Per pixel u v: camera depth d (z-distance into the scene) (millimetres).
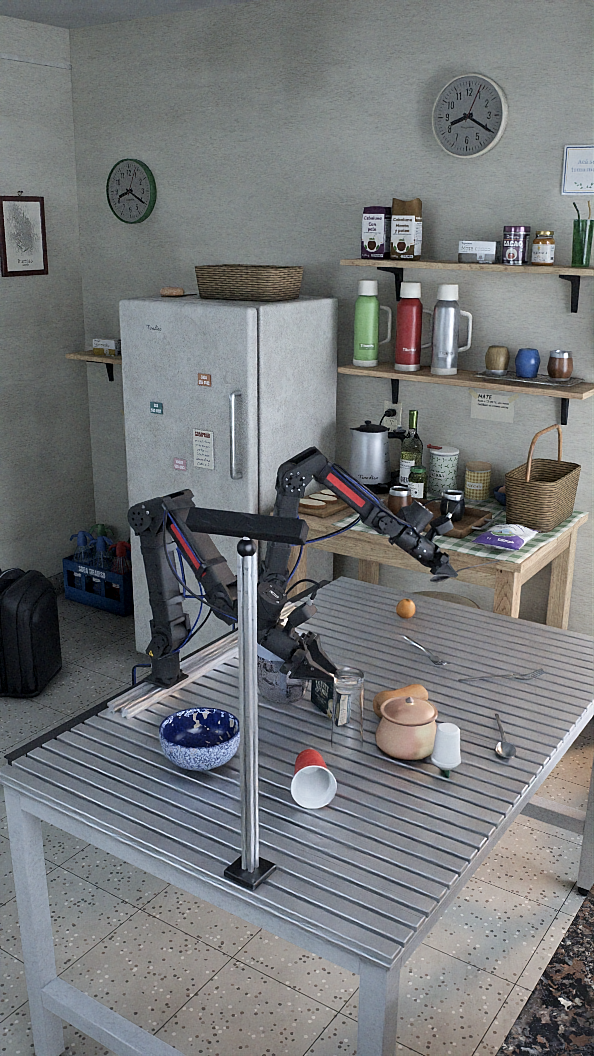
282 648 1818
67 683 3590
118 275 4095
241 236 3689
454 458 3295
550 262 2925
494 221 3117
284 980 2185
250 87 3497
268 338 3114
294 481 2198
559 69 2878
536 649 2253
